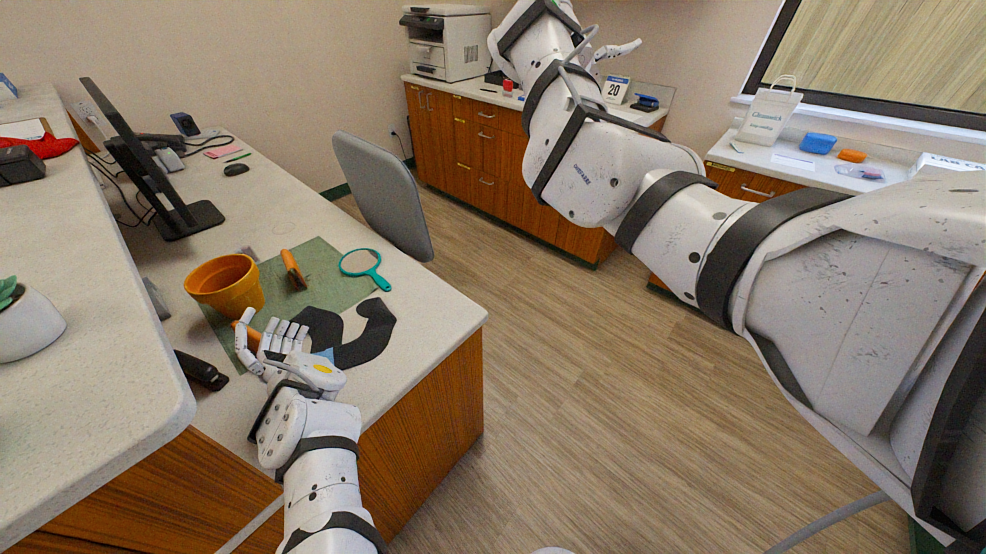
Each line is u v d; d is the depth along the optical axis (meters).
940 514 0.133
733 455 1.253
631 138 0.252
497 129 1.924
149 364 0.383
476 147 2.116
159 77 1.668
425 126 2.359
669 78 1.628
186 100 1.780
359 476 0.706
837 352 0.166
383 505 0.875
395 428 0.733
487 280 1.978
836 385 0.169
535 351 1.599
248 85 1.951
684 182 0.246
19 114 1.080
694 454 1.254
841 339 0.163
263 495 0.508
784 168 1.217
